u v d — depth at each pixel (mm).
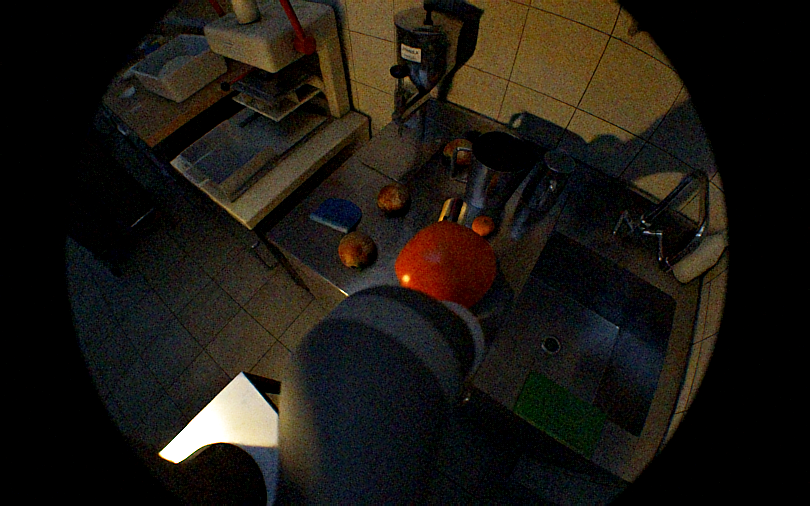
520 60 723
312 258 781
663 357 628
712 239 609
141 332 1540
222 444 622
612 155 752
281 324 1569
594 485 669
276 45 804
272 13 872
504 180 721
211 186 1056
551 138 835
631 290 784
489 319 348
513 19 654
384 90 1093
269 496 578
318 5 886
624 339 851
